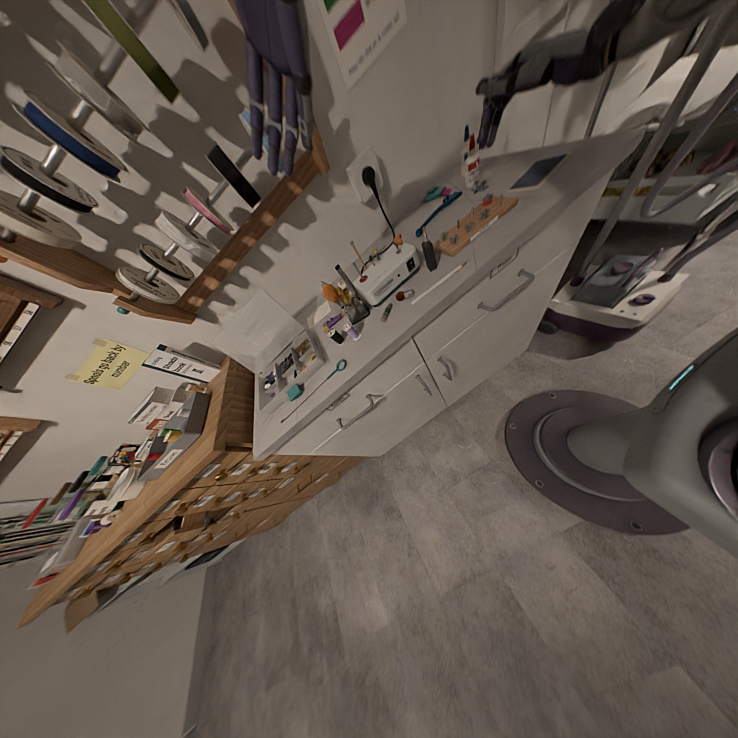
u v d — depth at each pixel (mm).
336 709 772
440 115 504
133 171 359
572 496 669
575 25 502
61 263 352
